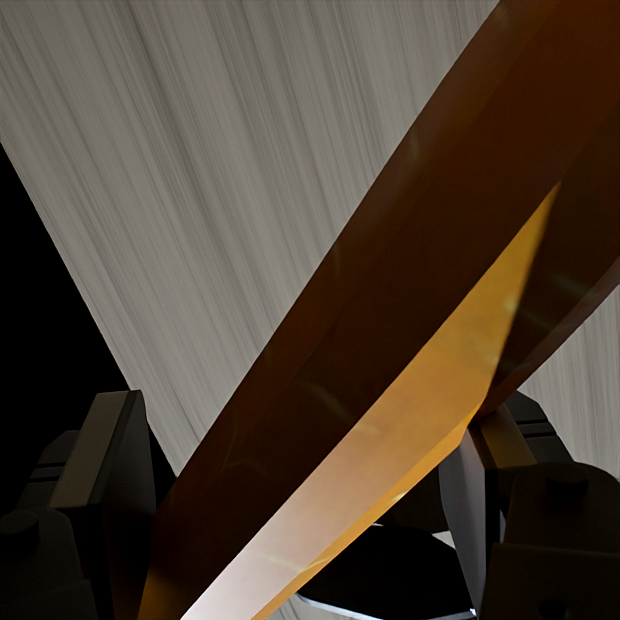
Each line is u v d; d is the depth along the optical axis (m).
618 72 0.097
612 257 0.107
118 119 0.228
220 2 0.197
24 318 1.739
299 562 0.134
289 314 0.132
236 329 0.266
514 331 0.112
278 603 0.146
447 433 0.121
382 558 0.298
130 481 0.134
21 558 0.102
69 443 0.140
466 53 0.114
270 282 0.248
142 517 0.141
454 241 0.109
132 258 0.260
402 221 0.114
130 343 0.286
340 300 0.121
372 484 0.126
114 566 0.119
